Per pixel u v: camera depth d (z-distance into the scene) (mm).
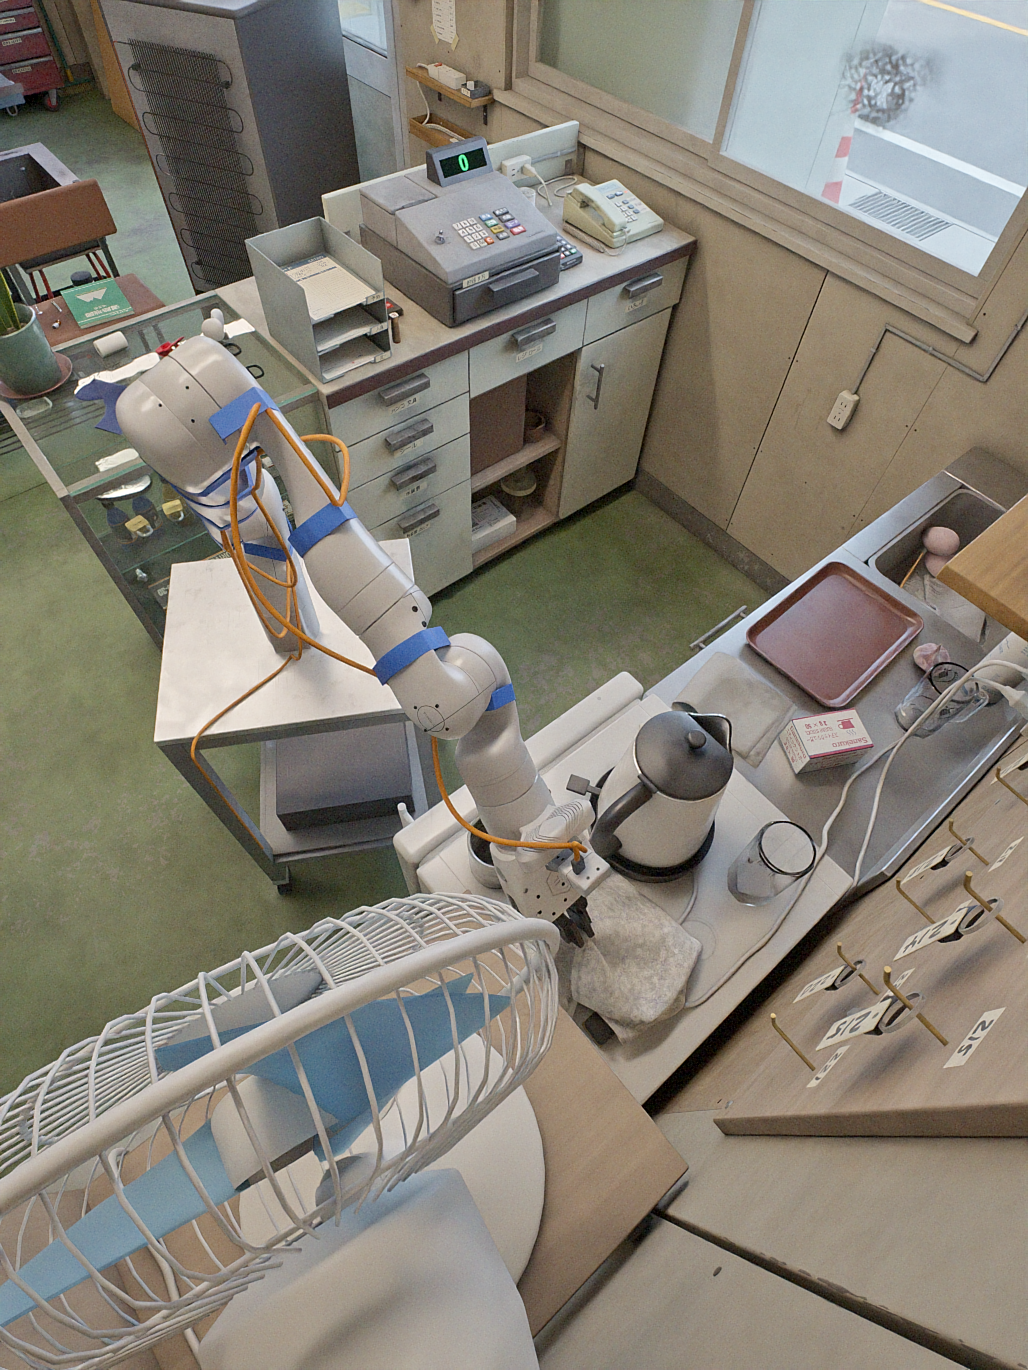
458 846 983
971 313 1487
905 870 909
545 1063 531
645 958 857
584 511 2553
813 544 2117
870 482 1859
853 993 516
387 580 594
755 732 1148
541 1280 460
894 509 1454
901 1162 287
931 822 981
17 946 1686
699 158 1820
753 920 940
